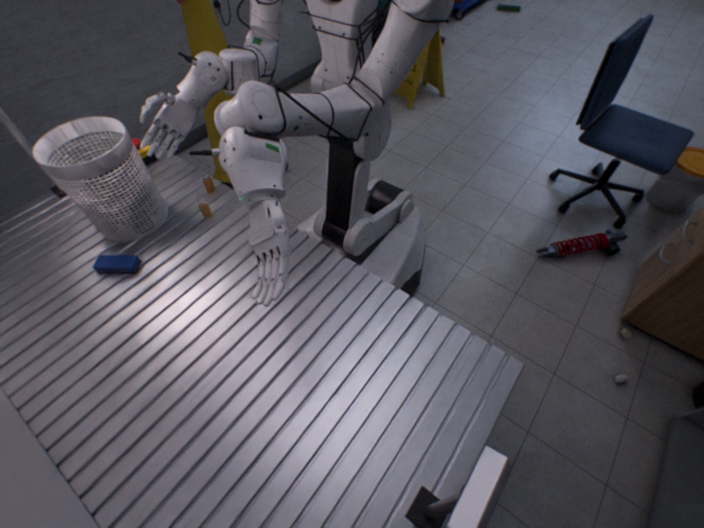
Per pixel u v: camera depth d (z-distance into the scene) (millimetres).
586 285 1872
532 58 3431
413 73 2797
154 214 1069
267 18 1014
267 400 785
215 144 2058
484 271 1934
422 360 835
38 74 1784
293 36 2897
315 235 1600
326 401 782
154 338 890
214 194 1187
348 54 903
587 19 3982
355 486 686
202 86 857
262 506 669
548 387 1558
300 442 744
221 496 679
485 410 767
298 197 2302
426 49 2640
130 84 2131
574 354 1646
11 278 991
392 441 733
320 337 873
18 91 1756
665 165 1742
